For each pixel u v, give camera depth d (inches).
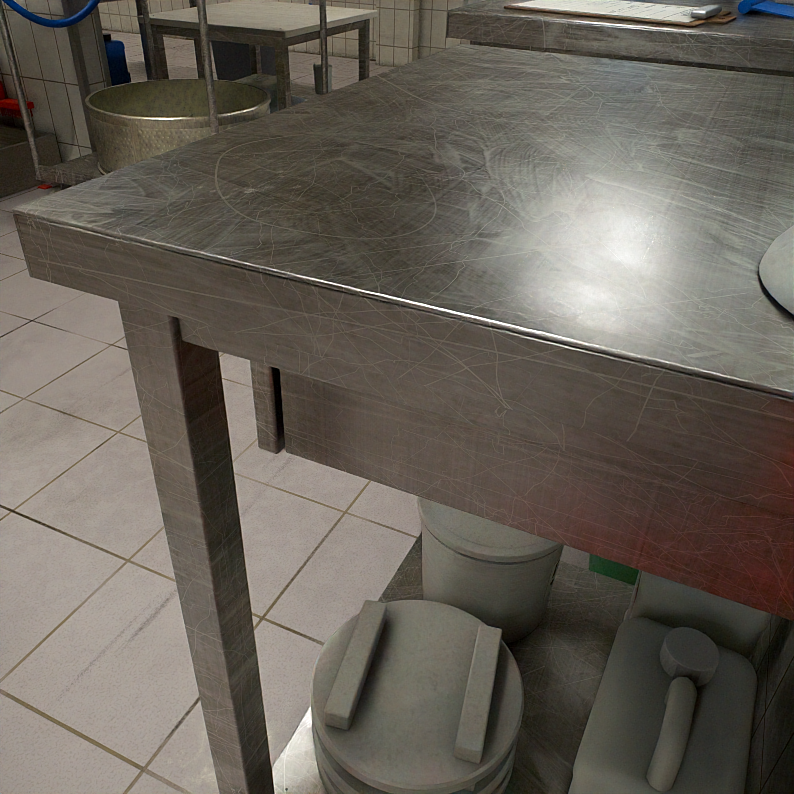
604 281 13.15
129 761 41.89
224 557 21.79
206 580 21.70
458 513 37.44
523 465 19.50
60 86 119.01
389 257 13.79
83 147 123.45
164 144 96.44
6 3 106.15
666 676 26.32
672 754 22.49
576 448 13.97
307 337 13.64
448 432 20.04
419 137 20.87
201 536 20.64
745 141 21.44
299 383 21.55
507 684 32.70
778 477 11.00
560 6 47.23
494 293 12.63
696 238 15.00
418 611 35.93
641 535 18.99
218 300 14.15
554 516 19.92
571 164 19.07
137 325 17.33
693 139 21.47
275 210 15.70
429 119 22.63
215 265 13.73
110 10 258.32
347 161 18.78
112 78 128.92
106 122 97.25
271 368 21.61
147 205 15.75
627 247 14.50
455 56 32.04
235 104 115.80
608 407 11.65
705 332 11.66
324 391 21.28
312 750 34.53
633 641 27.63
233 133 20.71
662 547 18.89
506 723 31.14
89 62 116.74
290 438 22.91
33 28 115.51
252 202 16.08
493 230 15.07
